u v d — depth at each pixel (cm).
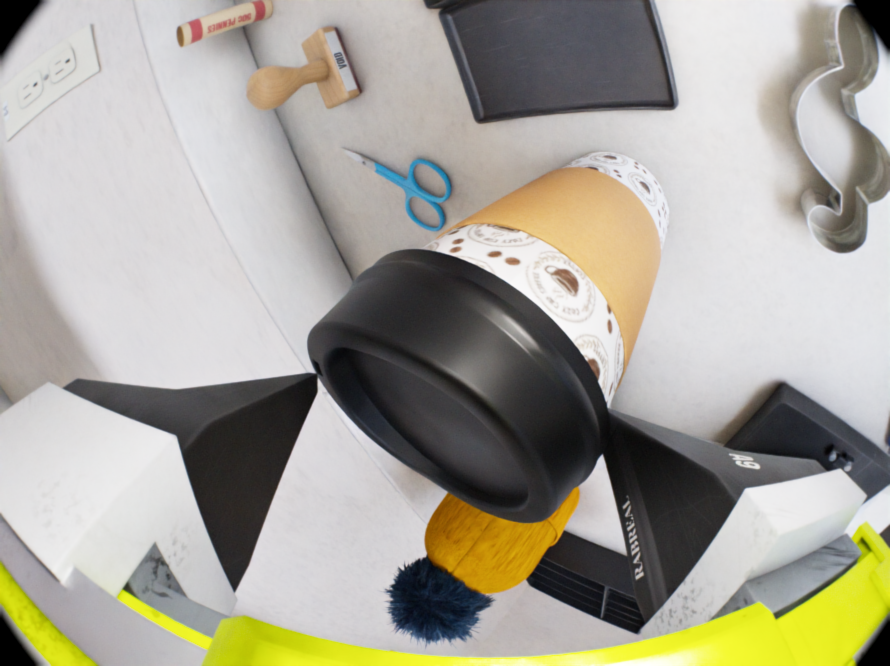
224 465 5.2
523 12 12.9
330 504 47.8
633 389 25.0
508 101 17.1
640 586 6.0
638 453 7.6
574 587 56.7
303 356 38.9
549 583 66.1
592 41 12.2
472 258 8.9
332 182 32.2
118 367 25.4
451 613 33.1
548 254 9.2
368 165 27.2
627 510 7.5
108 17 13.2
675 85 11.1
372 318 7.6
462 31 15.4
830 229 9.7
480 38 15.2
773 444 16.6
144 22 15.9
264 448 6.9
